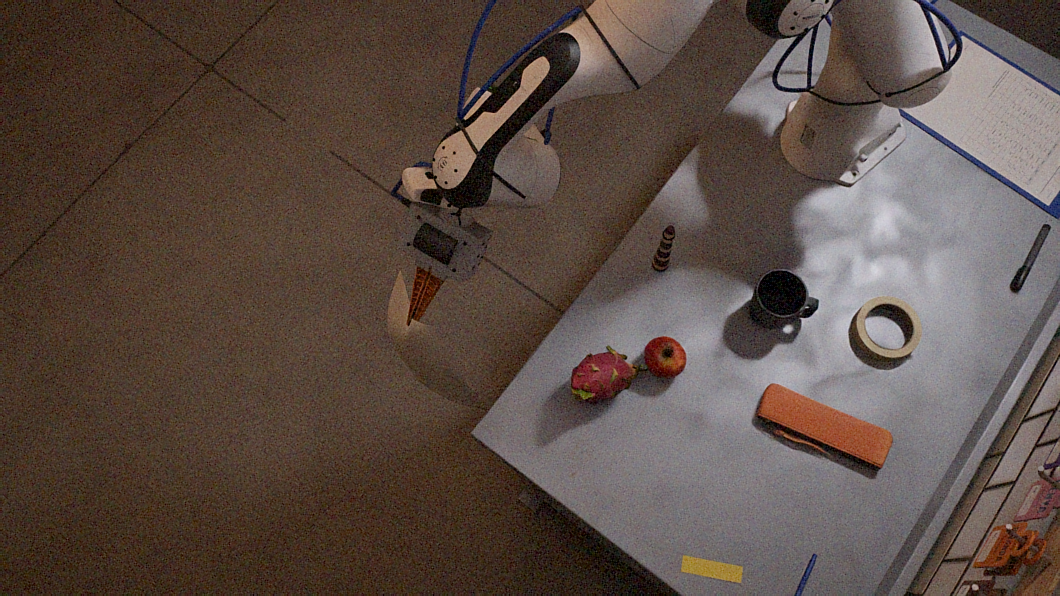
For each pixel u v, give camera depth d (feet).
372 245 7.809
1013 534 2.660
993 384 4.222
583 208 7.840
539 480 4.166
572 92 3.046
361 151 8.158
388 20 8.678
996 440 4.018
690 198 4.654
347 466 7.117
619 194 7.872
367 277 7.702
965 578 3.337
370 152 8.149
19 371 7.544
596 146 8.058
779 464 4.138
